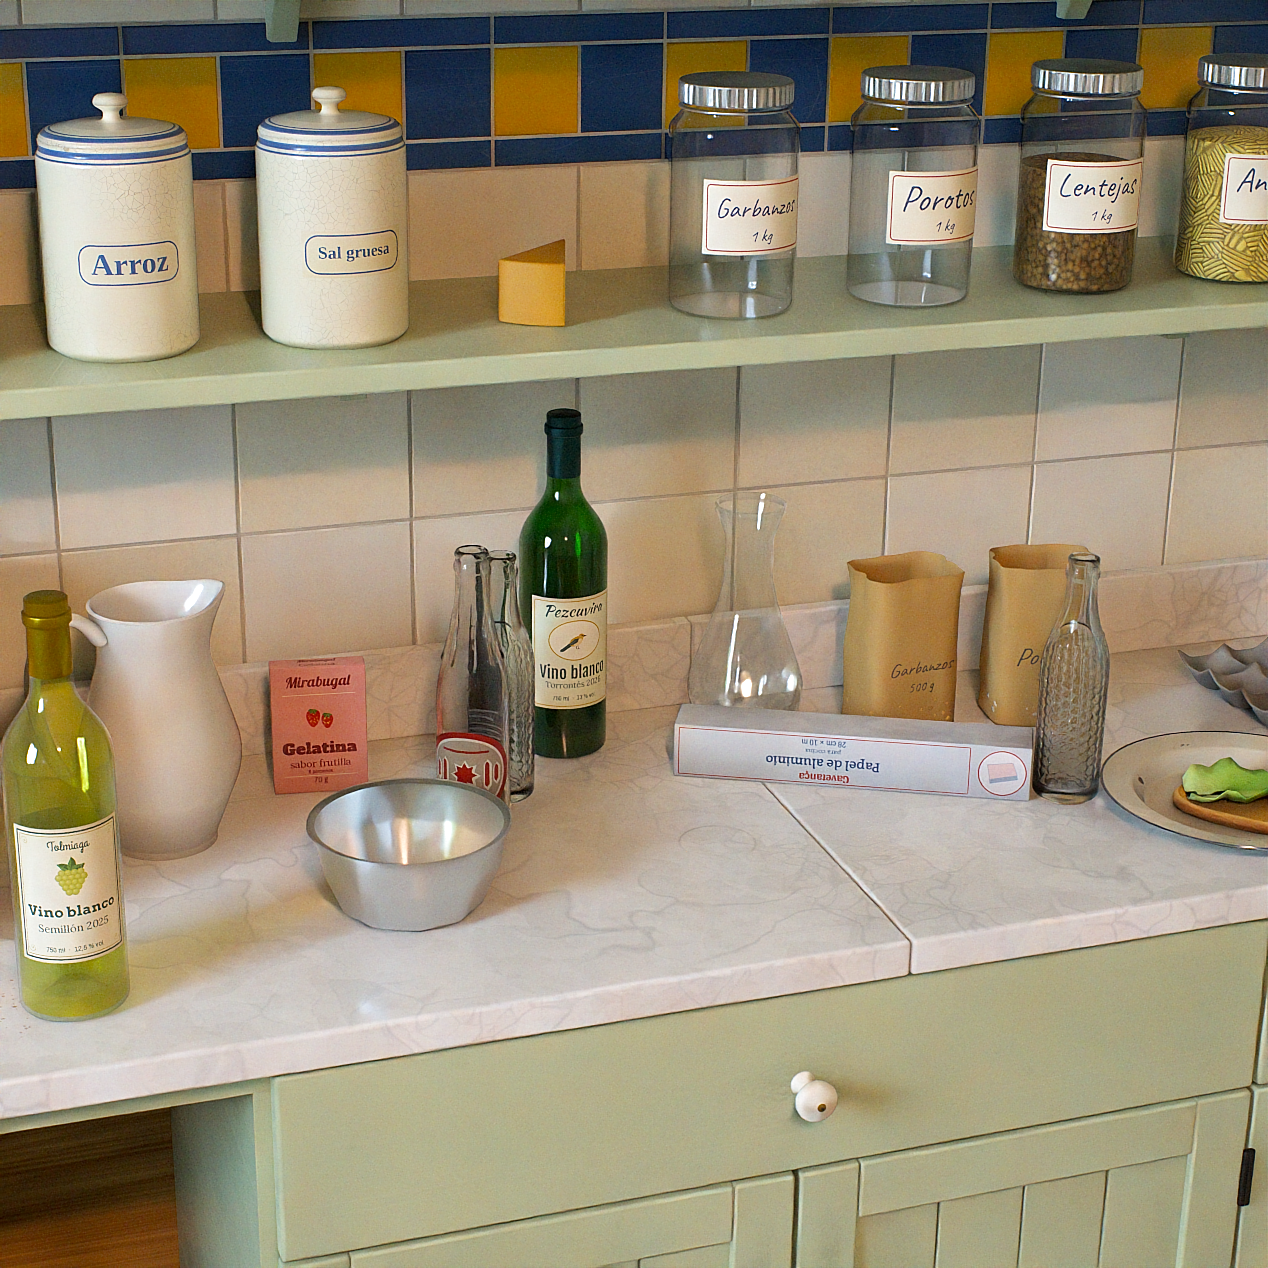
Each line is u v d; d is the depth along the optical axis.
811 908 1.880
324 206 1.800
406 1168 1.768
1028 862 1.959
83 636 2.079
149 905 1.869
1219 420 2.376
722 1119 1.844
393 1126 1.752
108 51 1.923
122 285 1.775
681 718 2.099
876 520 2.290
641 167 2.098
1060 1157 1.965
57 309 1.796
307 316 1.831
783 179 1.917
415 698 2.164
